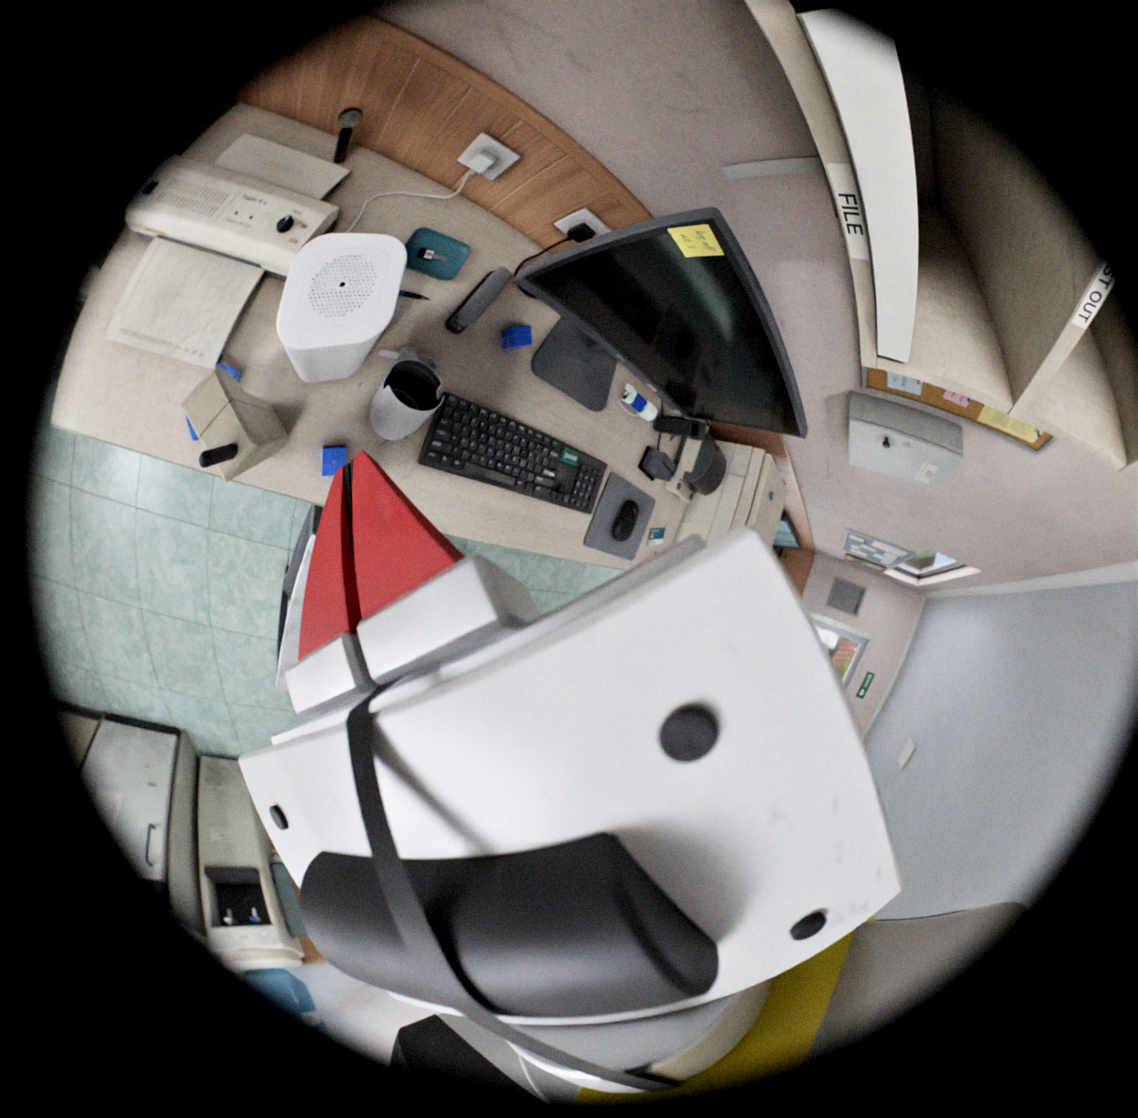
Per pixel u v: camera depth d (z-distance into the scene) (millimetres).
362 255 148
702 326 391
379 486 61
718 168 201
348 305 164
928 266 95
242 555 639
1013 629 564
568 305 440
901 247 52
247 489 623
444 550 52
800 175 152
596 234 415
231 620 600
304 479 342
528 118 147
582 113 143
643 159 222
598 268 328
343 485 65
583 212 357
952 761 617
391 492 59
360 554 54
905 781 983
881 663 2614
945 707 1022
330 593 51
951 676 1133
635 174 258
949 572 1436
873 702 2529
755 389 504
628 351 550
